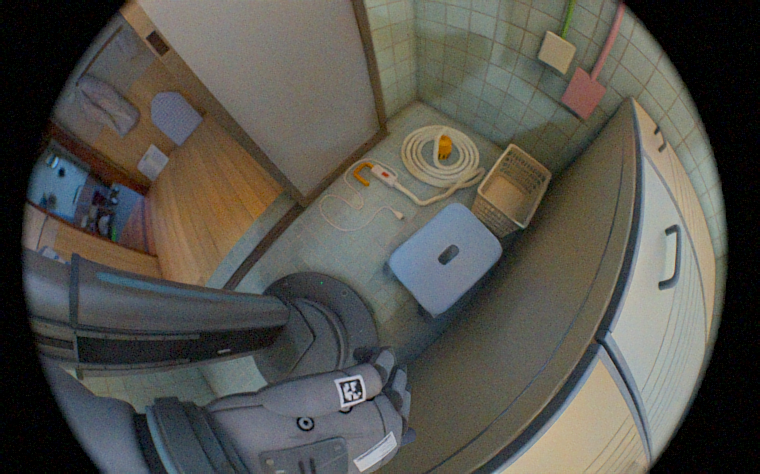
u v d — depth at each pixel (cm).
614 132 24.8
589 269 19.0
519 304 33.8
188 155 126.4
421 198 84.3
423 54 68.4
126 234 128.1
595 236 21.2
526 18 25.0
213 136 124.1
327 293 75.8
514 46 38.2
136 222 125.9
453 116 91.6
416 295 52.8
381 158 91.8
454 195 82.6
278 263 86.8
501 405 16.9
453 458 14.5
